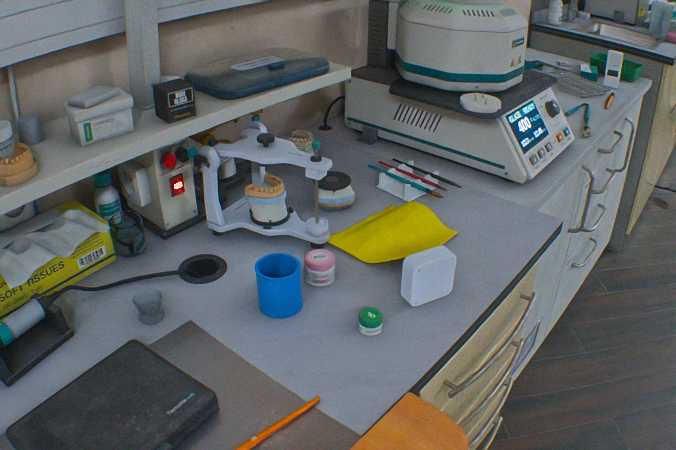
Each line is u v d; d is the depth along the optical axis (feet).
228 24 3.400
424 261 2.368
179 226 2.936
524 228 3.056
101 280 2.513
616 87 5.610
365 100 4.029
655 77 6.419
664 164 9.478
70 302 2.347
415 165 3.765
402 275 2.434
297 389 2.005
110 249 2.621
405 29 3.672
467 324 2.353
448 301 2.491
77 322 2.232
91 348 2.101
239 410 1.891
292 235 2.845
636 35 7.558
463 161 3.699
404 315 2.403
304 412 1.903
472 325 2.362
